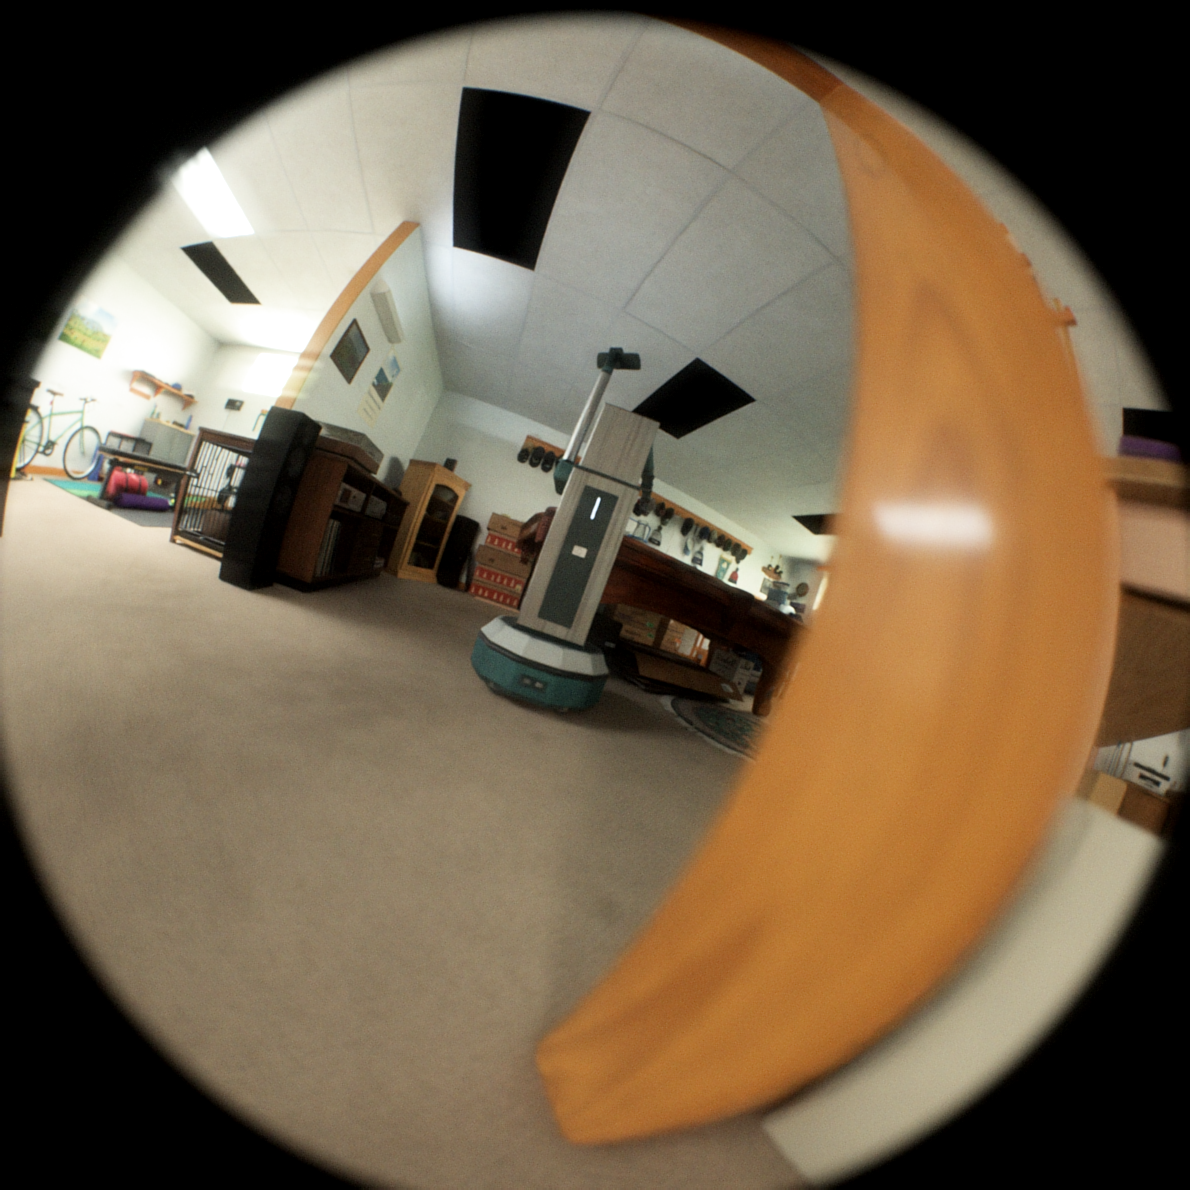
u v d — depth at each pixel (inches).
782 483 125.54
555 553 48.64
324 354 44.38
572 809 27.86
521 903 16.04
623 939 15.17
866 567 4.70
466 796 24.34
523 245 48.02
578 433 49.53
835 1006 2.14
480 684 49.85
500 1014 8.57
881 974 1.97
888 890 2.66
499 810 24.26
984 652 2.62
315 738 21.79
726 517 195.15
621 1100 3.21
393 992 7.65
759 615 80.13
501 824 22.71
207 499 92.43
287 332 82.50
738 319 55.91
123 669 11.26
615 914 17.14
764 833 4.92
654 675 84.40
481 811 23.30
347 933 9.37
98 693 7.58
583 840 24.04
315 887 10.71
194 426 86.91
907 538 4.02
